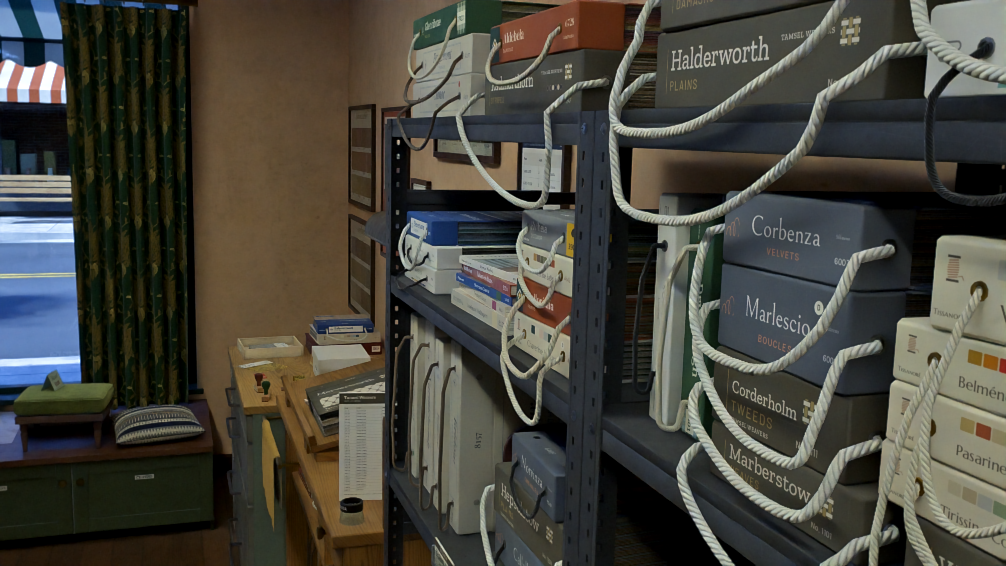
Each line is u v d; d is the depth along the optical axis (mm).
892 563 597
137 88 4720
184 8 5000
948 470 523
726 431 723
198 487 4468
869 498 584
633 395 971
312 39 5118
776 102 671
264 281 5225
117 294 4891
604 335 882
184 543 4383
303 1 5075
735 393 709
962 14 502
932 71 522
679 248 843
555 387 1004
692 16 769
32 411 4238
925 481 487
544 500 1093
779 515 610
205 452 4427
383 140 4337
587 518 928
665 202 854
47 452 4284
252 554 3521
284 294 5270
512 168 2743
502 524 1248
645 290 1033
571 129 948
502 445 1510
